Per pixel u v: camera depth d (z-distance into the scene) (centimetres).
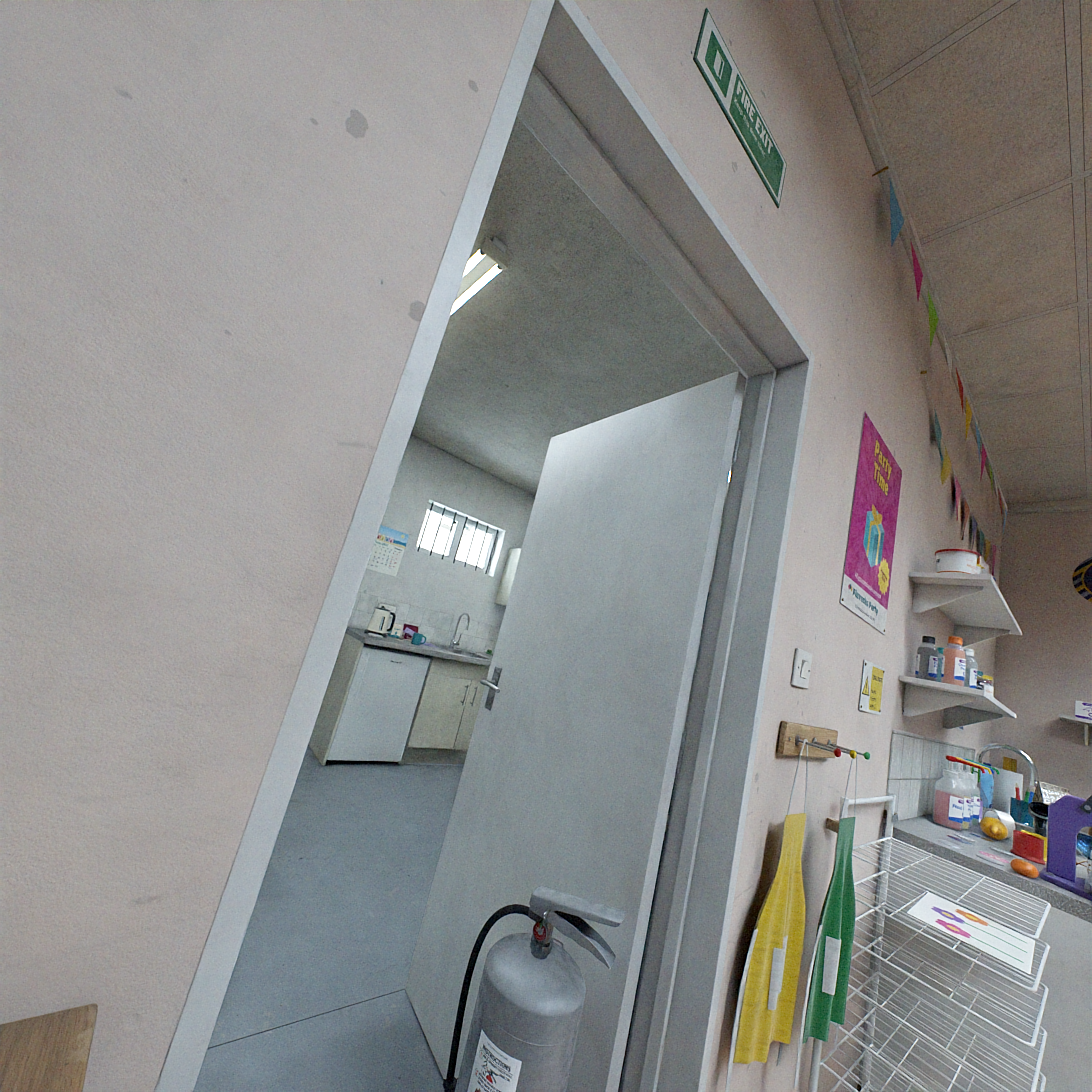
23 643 30.0
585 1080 92.3
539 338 234.2
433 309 48.2
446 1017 129.3
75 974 31.7
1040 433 247.3
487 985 84.2
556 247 177.5
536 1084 77.3
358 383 43.4
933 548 191.3
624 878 99.5
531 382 277.0
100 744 32.4
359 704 327.8
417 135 47.0
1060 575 292.8
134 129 33.3
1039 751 276.5
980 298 181.4
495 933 124.5
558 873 114.0
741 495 112.1
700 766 97.7
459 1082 83.0
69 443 31.3
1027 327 188.6
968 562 158.5
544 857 119.3
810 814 111.8
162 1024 34.6
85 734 31.9
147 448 33.9
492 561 478.1
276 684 39.3
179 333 35.0
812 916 113.0
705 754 97.7
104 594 32.5
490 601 466.1
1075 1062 109.4
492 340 245.7
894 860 143.8
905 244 159.6
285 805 39.8
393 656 343.3
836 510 121.4
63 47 31.0
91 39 31.9
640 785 103.6
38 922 30.5
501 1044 78.9
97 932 32.3
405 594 409.2
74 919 31.6
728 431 115.9
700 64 78.8
